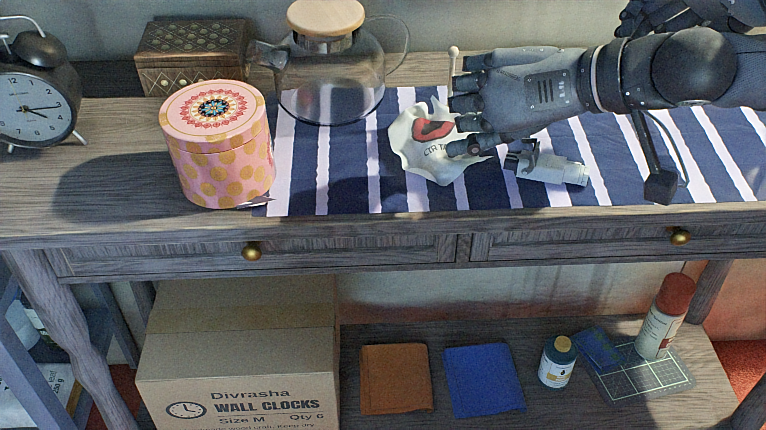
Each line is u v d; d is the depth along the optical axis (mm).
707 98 550
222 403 1084
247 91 734
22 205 749
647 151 599
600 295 1416
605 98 588
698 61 535
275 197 754
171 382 1035
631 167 786
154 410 1089
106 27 947
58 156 809
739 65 554
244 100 723
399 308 1419
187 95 732
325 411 1115
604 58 582
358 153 807
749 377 1486
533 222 738
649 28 703
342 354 1295
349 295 1382
